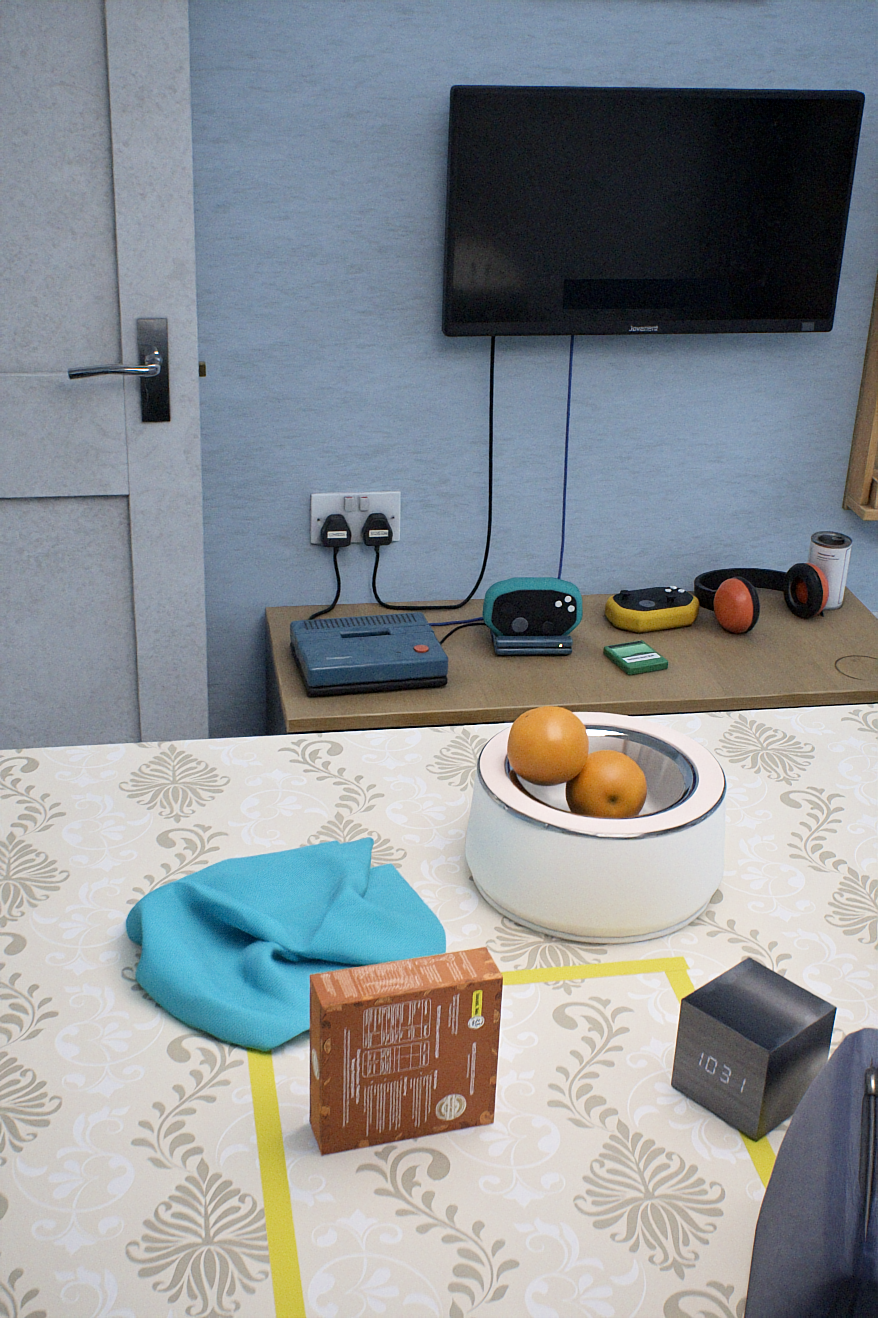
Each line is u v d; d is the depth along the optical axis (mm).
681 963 1398
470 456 2719
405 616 2600
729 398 2751
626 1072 1272
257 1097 1233
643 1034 1314
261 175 2468
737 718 1796
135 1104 1222
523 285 2521
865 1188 957
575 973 1381
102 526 2475
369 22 2399
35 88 2194
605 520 2810
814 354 2742
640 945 1419
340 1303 1063
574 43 2460
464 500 2751
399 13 2401
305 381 2617
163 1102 1225
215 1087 1241
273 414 2631
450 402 2672
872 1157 978
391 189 2509
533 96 2401
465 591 2824
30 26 2160
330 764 1677
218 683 2822
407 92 2451
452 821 1588
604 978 1377
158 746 1697
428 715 2435
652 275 2548
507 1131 1210
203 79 2395
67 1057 1265
